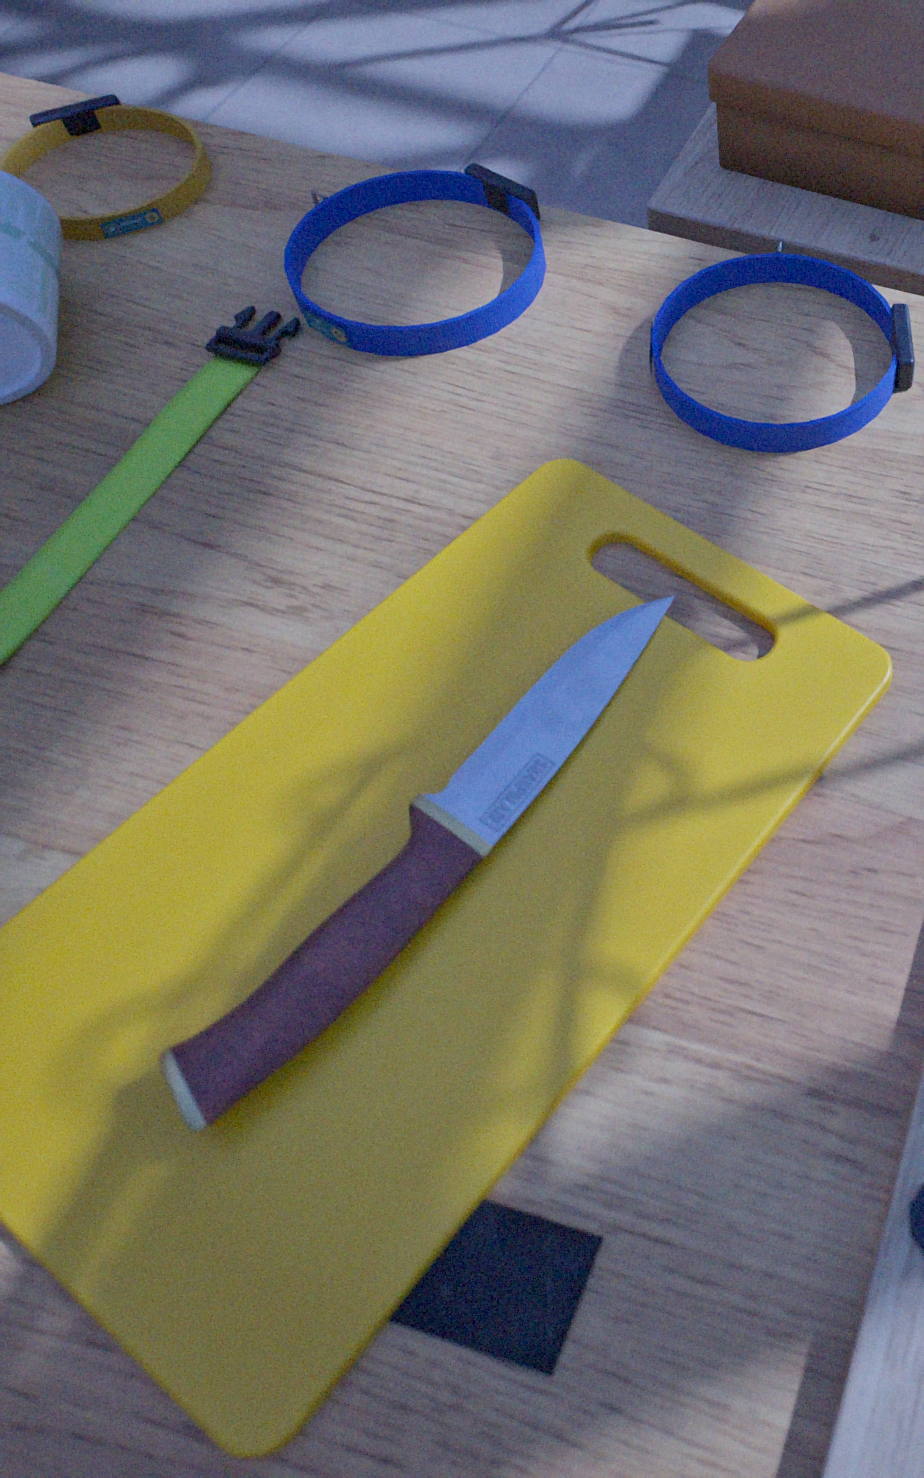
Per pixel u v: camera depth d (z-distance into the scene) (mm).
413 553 602
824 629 582
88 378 652
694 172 828
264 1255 419
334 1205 429
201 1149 436
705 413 647
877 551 625
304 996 453
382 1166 437
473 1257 427
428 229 743
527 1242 431
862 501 643
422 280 716
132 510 602
